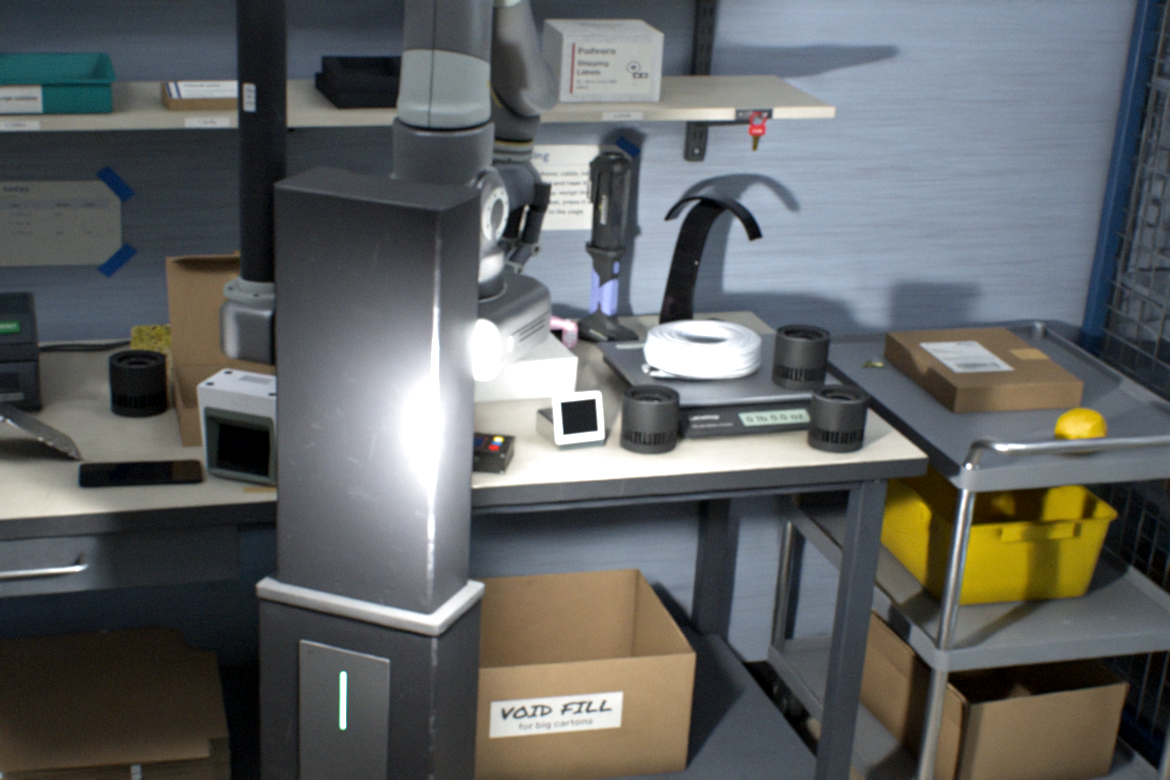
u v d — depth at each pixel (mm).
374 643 2240
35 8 2914
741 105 3001
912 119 3376
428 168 2174
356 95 2845
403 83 2168
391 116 2841
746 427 2840
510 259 2551
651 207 3314
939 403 3206
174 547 2578
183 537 2576
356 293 2095
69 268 3089
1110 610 3216
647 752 3107
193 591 3381
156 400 2813
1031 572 3205
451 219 2047
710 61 3209
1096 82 3443
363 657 2250
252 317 2190
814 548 3691
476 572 3516
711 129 3284
